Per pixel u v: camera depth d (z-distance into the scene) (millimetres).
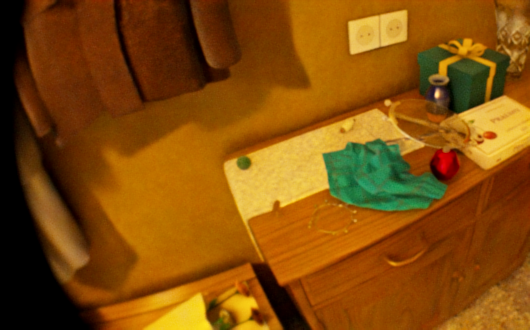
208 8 482
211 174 761
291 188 657
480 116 822
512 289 1270
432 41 1006
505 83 1043
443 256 813
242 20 669
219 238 843
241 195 628
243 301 786
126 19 395
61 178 491
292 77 796
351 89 911
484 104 870
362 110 915
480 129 776
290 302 1128
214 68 572
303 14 747
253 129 788
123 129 581
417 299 847
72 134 399
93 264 594
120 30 395
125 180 616
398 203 609
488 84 889
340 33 823
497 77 911
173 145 673
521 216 1014
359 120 867
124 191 621
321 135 812
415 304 859
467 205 734
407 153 762
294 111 837
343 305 643
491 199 796
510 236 1043
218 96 702
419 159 743
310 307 581
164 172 679
